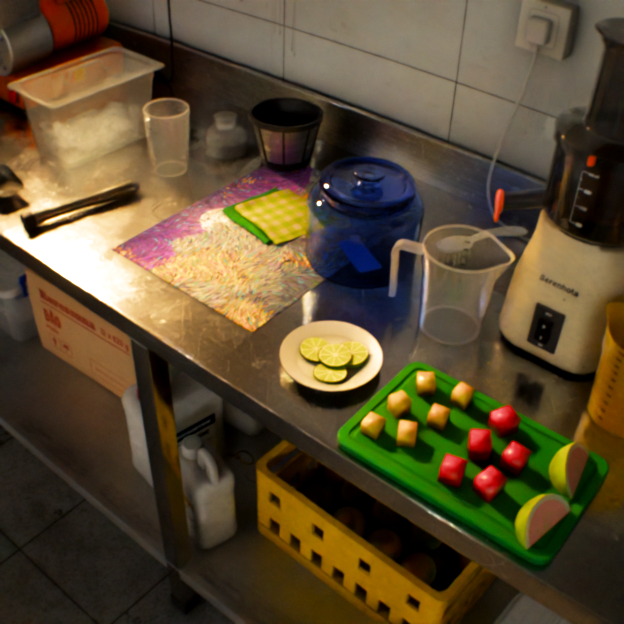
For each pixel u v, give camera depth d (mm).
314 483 1739
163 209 1408
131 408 1604
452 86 1398
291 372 1080
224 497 1537
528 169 1381
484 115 1385
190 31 1758
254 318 1187
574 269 1034
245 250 1317
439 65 1393
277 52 1623
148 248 1314
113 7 1888
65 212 1371
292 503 1496
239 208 1388
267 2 1573
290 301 1220
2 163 1525
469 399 1040
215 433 1710
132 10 1849
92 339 1857
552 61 1250
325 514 1447
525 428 1020
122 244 1321
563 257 1039
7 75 1651
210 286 1242
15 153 1556
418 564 1449
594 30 1178
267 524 1610
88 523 1848
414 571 1445
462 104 1403
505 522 907
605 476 964
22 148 1572
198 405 1622
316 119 1468
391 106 1507
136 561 1776
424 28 1374
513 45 1281
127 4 1850
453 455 982
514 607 1364
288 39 1587
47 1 1664
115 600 1698
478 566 1387
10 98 1664
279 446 1567
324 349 1117
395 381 1078
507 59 1301
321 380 1073
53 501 1892
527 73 1239
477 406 1047
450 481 942
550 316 1073
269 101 1534
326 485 1736
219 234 1351
